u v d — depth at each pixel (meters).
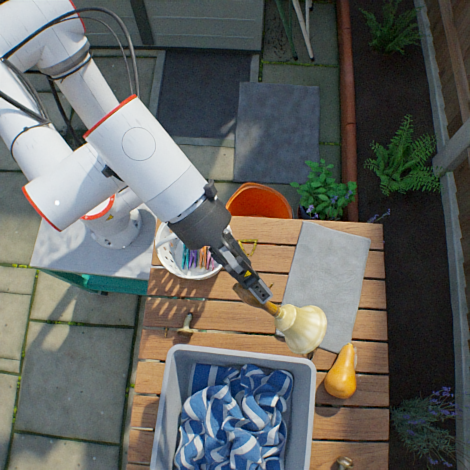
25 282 1.687
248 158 1.854
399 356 1.516
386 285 1.601
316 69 2.016
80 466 1.475
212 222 0.490
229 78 1.998
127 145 0.440
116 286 1.464
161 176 0.457
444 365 1.508
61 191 0.515
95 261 1.130
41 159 0.534
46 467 1.471
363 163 1.770
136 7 1.735
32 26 0.673
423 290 1.598
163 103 1.953
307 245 0.982
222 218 0.499
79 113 0.849
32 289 1.683
